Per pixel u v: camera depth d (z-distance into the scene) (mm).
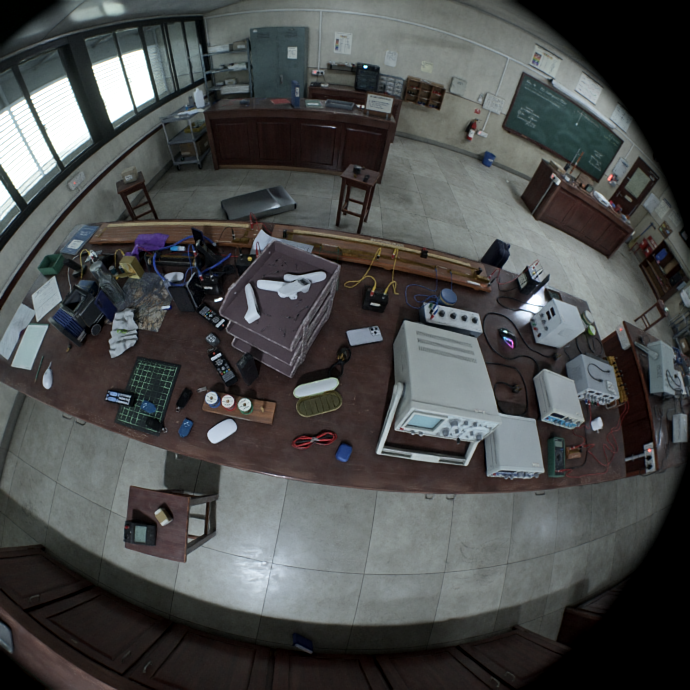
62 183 1848
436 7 1755
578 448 820
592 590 889
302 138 2866
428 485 847
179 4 1573
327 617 1230
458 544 1396
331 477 879
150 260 1271
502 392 995
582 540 1183
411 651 1040
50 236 1923
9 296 1610
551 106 2337
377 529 1501
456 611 1151
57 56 1465
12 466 1583
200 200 3049
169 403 1001
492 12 1359
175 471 1684
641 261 3094
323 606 1270
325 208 2911
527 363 1054
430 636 1082
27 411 1829
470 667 677
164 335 1139
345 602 1277
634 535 985
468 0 1306
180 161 3370
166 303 1216
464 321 1082
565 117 2340
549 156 3230
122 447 1744
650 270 2821
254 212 2753
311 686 717
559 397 844
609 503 1267
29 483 1538
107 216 2646
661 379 790
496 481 827
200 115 3851
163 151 3274
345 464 898
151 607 1217
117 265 1355
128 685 472
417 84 3169
